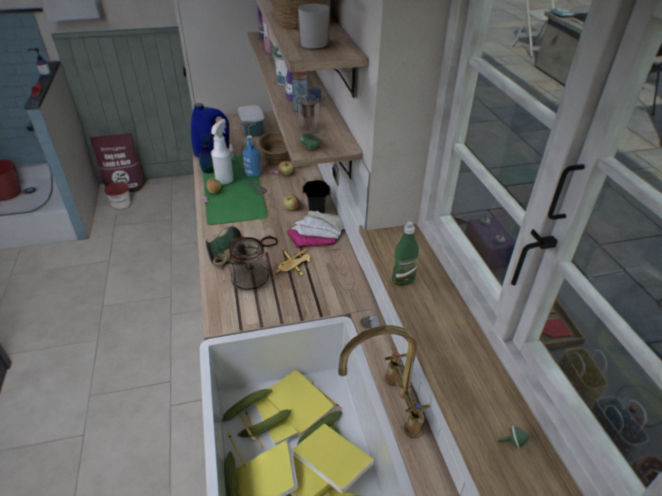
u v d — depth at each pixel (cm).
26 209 360.3
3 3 320.6
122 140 380.6
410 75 150.9
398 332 128.0
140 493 220.8
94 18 325.0
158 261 338.4
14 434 241.6
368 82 158.1
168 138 399.9
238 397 182.9
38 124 299.3
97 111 374.4
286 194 237.2
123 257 341.2
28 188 381.0
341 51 158.2
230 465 158.2
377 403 152.7
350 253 204.7
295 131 186.1
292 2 167.8
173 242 354.0
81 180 358.3
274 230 215.9
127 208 384.9
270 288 188.8
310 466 155.4
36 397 257.3
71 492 220.9
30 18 328.2
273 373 186.1
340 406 179.6
